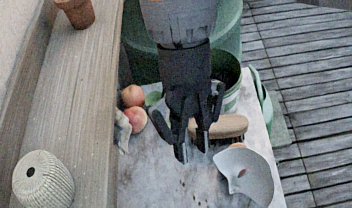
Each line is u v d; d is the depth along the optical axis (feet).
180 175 2.754
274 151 5.779
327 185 5.182
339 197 5.003
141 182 2.776
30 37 1.784
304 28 7.602
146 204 2.644
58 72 1.840
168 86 1.299
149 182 2.763
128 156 2.961
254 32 7.793
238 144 2.581
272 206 2.437
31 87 1.737
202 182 2.677
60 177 1.193
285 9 8.152
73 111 1.628
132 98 3.080
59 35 2.072
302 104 6.280
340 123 5.844
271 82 6.757
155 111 1.293
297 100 6.361
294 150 5.711
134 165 2.892
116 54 1.849
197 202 2.580
